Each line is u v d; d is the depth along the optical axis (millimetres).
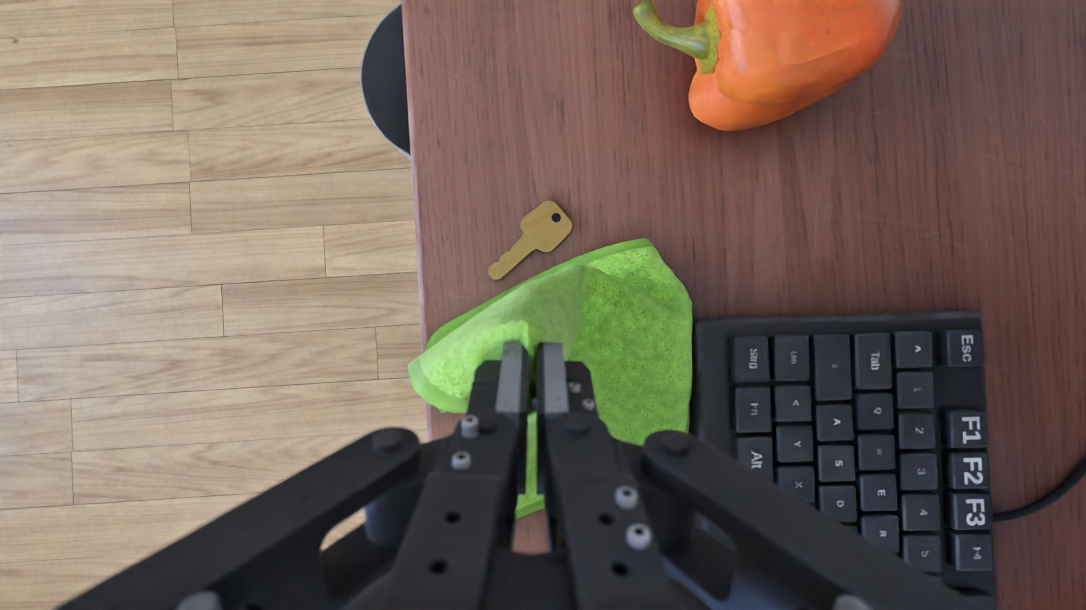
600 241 292
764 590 90
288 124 1044
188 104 1046
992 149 291
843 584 79
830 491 265
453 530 80
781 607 88
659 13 294
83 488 1033
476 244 293
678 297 279
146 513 1031
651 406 282
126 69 1049
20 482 1034
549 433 111
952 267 290
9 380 1039
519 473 126
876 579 80
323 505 91
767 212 291
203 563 80
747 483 98
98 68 1050
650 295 284
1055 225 290
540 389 128
